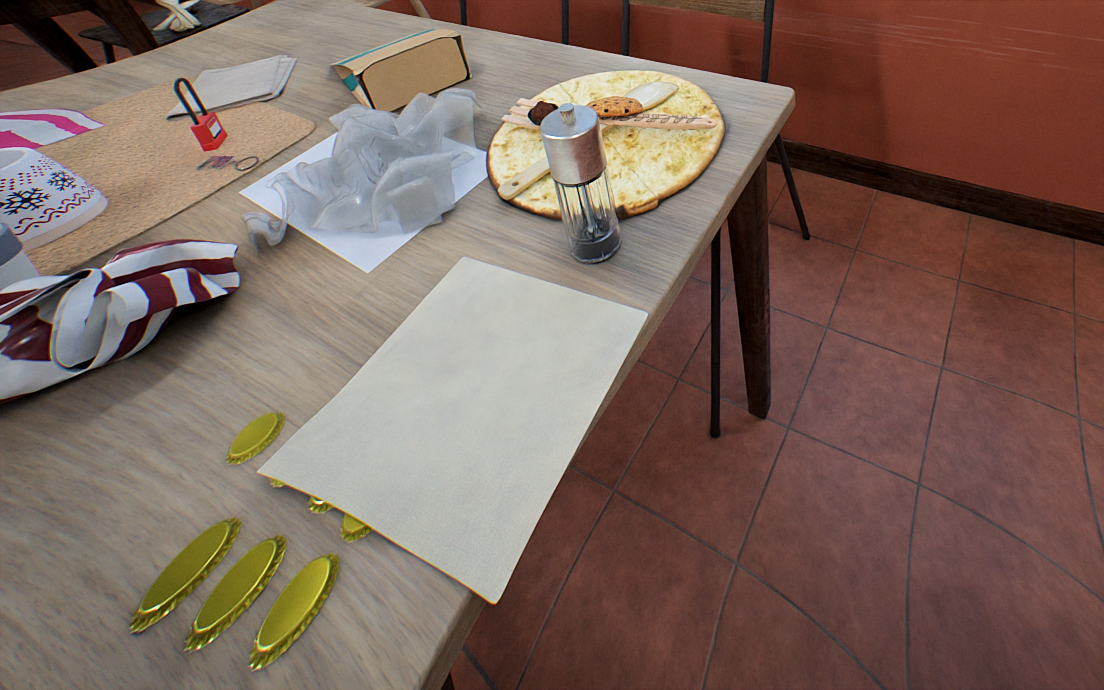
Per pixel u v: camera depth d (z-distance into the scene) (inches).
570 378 20.49
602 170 23.34
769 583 38.35
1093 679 36.32
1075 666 36.47
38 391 23.12
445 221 27.95
